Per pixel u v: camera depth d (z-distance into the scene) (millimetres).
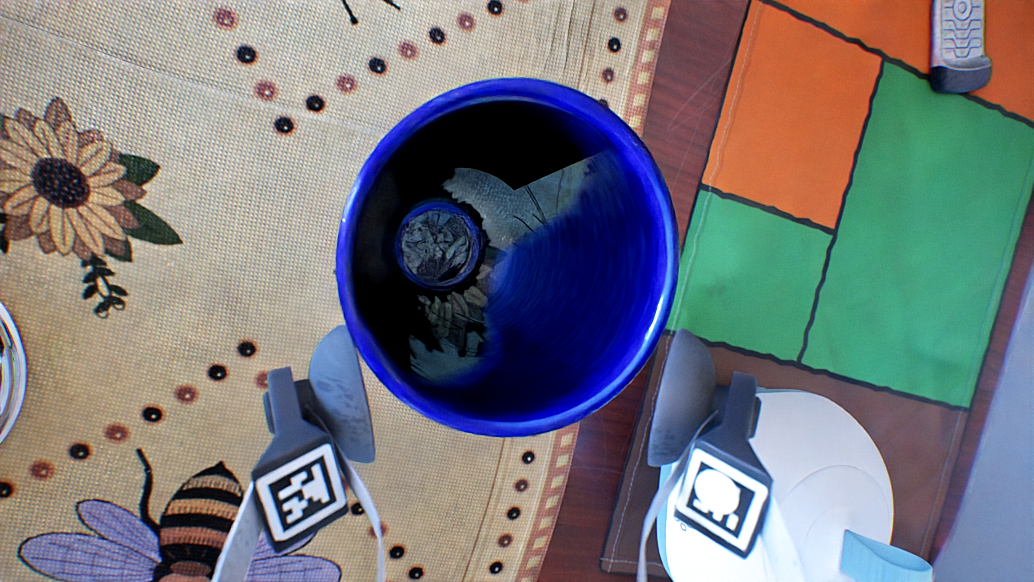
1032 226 419
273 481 145
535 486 335
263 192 281
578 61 315
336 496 157
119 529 280
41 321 262
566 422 185
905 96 376
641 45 323
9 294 258
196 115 270
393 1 287
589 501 347
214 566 293
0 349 252
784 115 353
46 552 273
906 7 368
